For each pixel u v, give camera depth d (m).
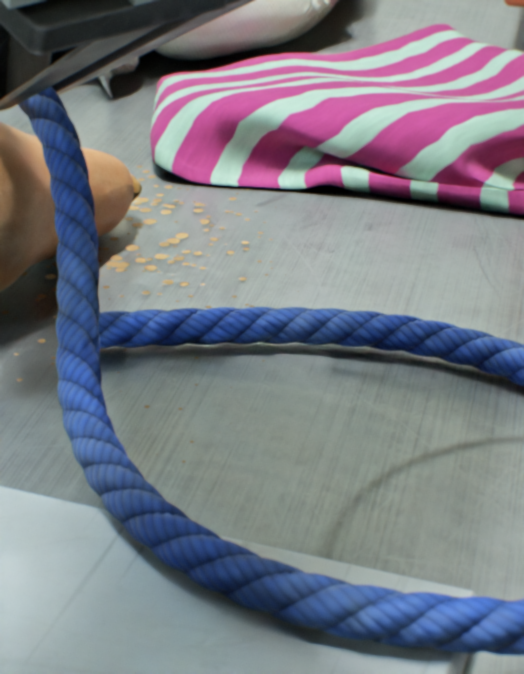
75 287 0.344
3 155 0.386
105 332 0.389
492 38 0.706
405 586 0.279
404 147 0.494
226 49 0.636
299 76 0.561
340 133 0.501
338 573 0.283
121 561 0.286
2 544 0.291
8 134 0.397
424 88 0.572
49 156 0.364
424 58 0.615
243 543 0.292
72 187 0.359
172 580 0.280
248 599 0.266
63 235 0.352
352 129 0.500
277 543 0.312
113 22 0.284
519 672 0.274
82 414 0.316
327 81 0.539
